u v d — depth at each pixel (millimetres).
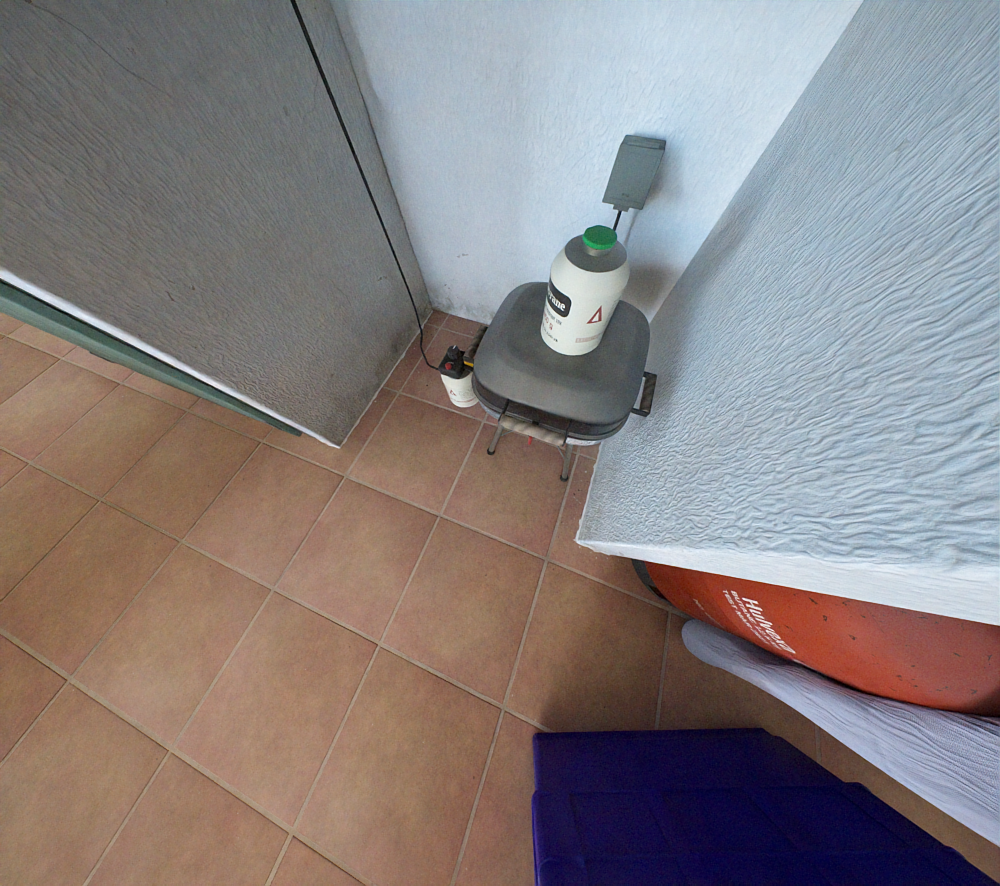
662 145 434
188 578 671
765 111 385
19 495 762
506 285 818
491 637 615
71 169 285
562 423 405
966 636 220
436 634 618
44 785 526
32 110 258
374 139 588
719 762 457
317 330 613
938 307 140
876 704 263
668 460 367
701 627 536
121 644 617
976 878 292
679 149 447
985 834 202
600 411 377
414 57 464
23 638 624
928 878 295
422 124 542
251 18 367
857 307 183
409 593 652
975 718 217
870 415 153
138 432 839
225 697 577
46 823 506
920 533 119
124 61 293
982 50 162
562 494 746
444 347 964
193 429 841
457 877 474
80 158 288
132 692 582
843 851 319
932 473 122
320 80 462
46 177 274
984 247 131
